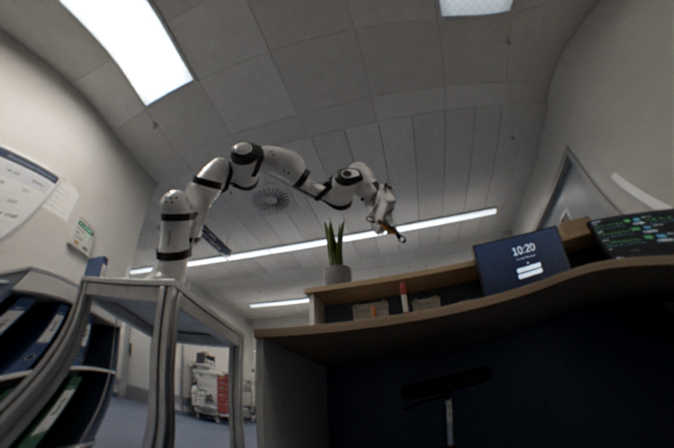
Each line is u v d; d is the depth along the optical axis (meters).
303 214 3.514
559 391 0.990
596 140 1.570
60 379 0.486
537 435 0.936
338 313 1.600
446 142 2.628
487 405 1.077
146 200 2.746
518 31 1.578
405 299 0.904
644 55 1.316
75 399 1.346
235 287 5.300
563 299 0.872
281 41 1.812
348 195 1.146
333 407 1.316
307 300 5.731
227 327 0.837
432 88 2.147
